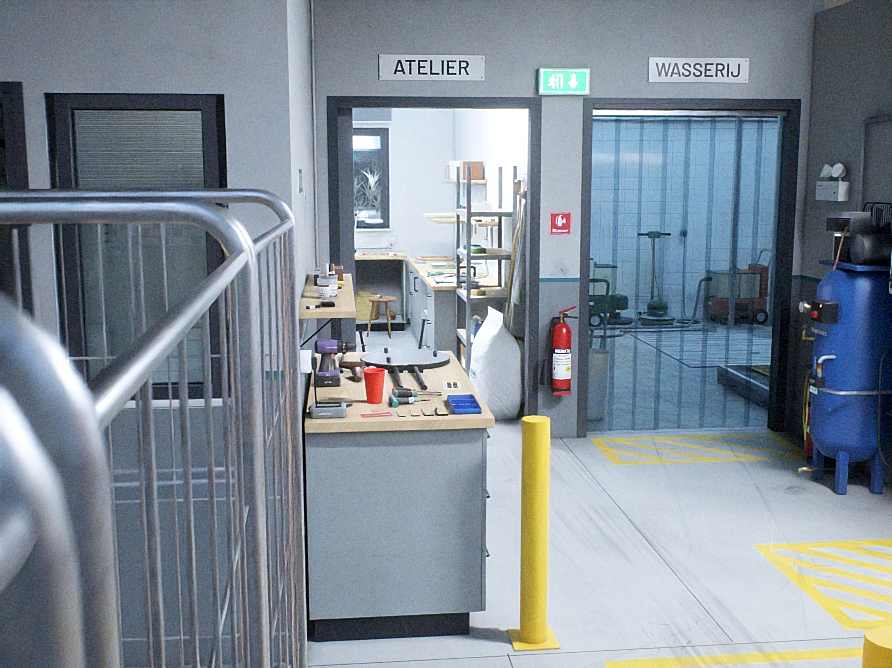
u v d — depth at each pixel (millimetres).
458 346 8646
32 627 228
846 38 6250
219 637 687
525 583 3838
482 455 3842
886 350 5522
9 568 204
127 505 3562
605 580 4488
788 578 4507
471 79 6480
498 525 5196
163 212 965
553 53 6515
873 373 5523
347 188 6670
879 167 5895
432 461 3823
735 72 6655
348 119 6601
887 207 5583
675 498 5626
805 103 6743
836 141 6398
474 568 3908
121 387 365
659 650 3825
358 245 12067
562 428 6915
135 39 3324
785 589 4387
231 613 801
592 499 5610
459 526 3875
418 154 11976
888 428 5628
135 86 3347
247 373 1000
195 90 3369
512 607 4209
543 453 3750
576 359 6849
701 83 6647
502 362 7367
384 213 12104
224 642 3679
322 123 6428
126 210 960
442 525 3867
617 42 6547
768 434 7011
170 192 1682
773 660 3745
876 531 5099
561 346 6663
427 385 4384
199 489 3581
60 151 3363
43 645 229
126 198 968
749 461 6351
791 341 6994
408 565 3877
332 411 3782
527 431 3745
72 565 235
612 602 4256
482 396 7418
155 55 3338
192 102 3384
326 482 3791
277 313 1391
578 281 6767
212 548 676
